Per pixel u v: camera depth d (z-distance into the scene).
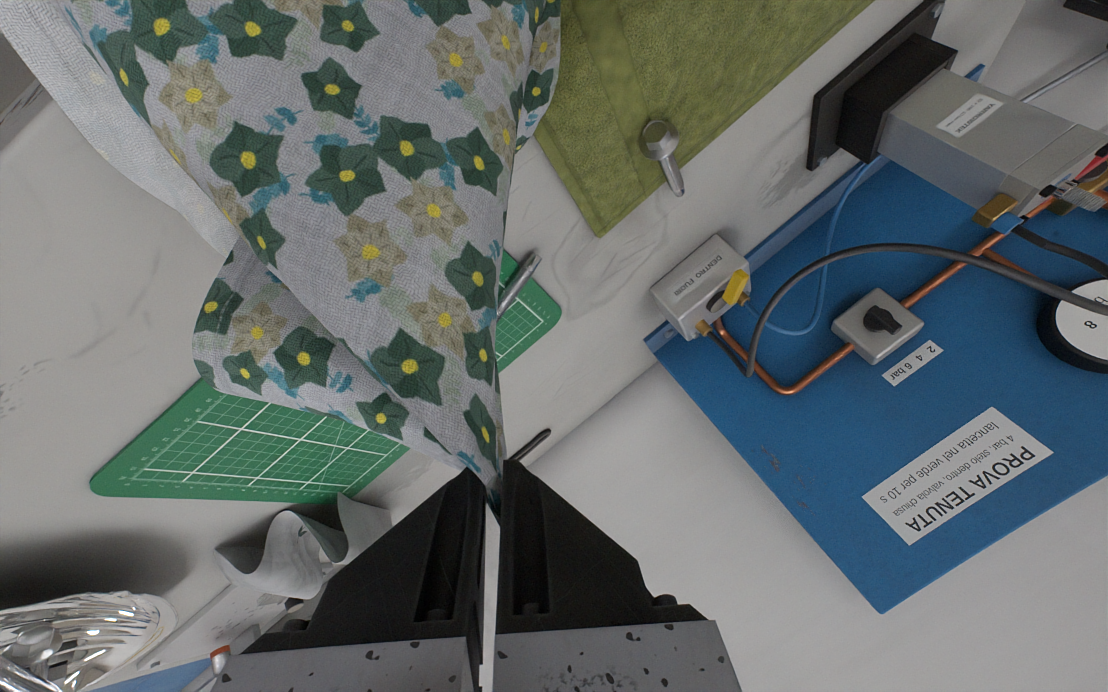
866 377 0.536
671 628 0.092
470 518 0.124
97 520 0.342
